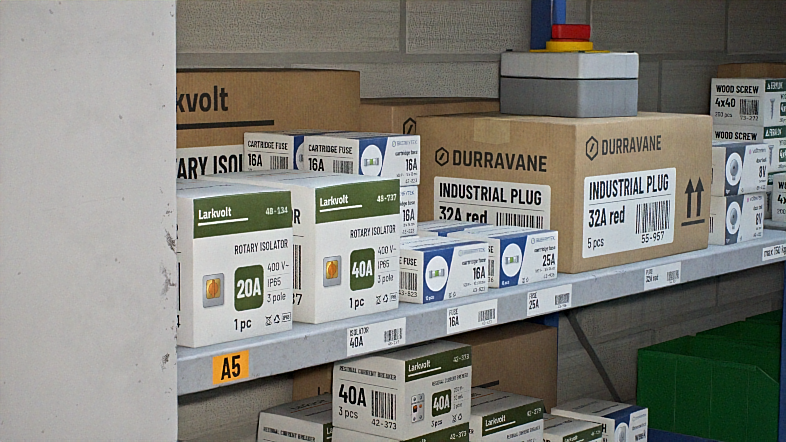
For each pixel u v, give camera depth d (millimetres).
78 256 954
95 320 968
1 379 918
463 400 1750
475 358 1988
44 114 926
